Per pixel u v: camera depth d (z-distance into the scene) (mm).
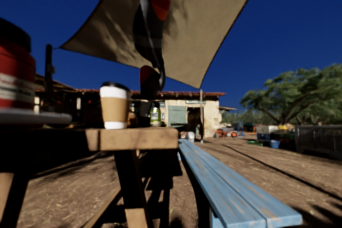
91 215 752
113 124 201
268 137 3448
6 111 81
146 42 391
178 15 1340
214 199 370
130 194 354
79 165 1728
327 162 1793
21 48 219
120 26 1516
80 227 663
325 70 5294
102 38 1740
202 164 708
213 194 397
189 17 1359
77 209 808
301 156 2152
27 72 225
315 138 2201
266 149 2806
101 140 154
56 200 907
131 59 2204
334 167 1579
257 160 1922
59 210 799
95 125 281
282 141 3017
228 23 1435
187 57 2080
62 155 2231
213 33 1575
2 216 317
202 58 2105
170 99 5906
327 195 951
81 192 1016
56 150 147
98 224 459
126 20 1428
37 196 961
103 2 1246
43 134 146
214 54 2006
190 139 3614
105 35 1681
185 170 1506
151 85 532
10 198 327
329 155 1996
